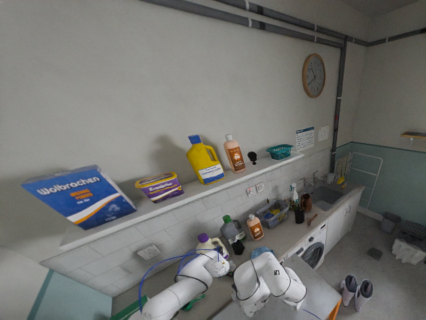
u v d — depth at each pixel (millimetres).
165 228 1017
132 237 911
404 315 1542
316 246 1514
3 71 497
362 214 2850
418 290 1726
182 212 1051
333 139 1963
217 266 607
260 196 1498
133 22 626
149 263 1036
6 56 491
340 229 2003
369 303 1647
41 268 705
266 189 1516
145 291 983
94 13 562
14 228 628
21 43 499
